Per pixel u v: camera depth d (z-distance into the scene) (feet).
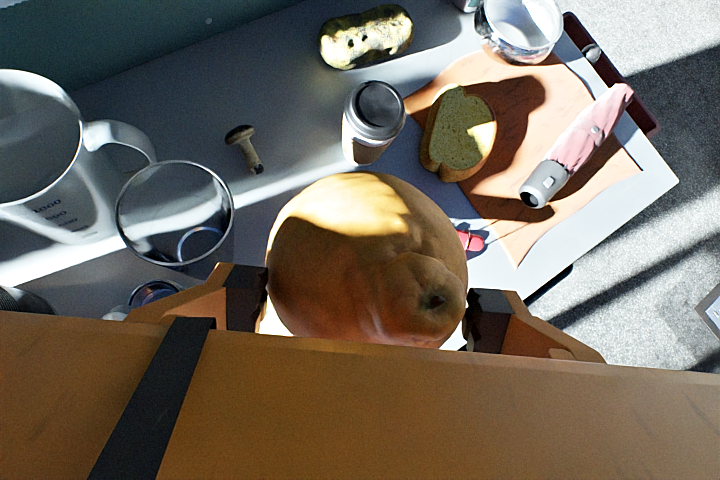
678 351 5.376
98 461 0.178
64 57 1.520
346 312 0.403
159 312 0.348
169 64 1.778
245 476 0.202
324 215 0.428
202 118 1.747
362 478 0.208
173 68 1.777
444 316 0.377
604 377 0.296
